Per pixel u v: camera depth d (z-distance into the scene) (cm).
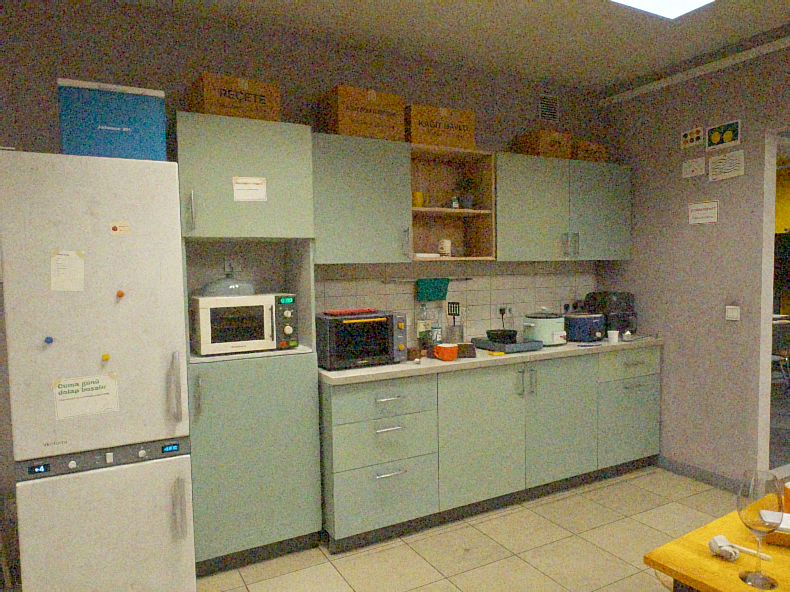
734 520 144.6
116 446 217.3
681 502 328.1
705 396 355.0
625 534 290.6
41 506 204.1
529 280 394.3
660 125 373.9
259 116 263.4
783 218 721.1
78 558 210.7
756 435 328.5
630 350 363.9
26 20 248.2
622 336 363.5
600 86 405.0
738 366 335.9
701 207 351.2
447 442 298.0
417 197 318.5
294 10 277.4
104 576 215.2
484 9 280.1
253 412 259.9
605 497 337.1
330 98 294.9
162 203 218.7
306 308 279.6
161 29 274.4
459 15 286.3
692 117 354.0
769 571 120.5
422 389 288.9
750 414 331.0
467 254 362.5
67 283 204.6
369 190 296.0
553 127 398.9
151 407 220.3
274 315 266.4
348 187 290.2
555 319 347.5
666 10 276.6
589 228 374.9
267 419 263.2
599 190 377.7
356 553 276.5
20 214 196.8
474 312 372.7
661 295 379.2
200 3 268.4
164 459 224.0
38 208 199.3
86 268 207.3
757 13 290.3
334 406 265.7
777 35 308.6
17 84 247.7
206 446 250.4
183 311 224.6
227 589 247.1
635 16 291.2
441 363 295.3
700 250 353.4
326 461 274.3
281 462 267.5
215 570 261.0
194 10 275.5
